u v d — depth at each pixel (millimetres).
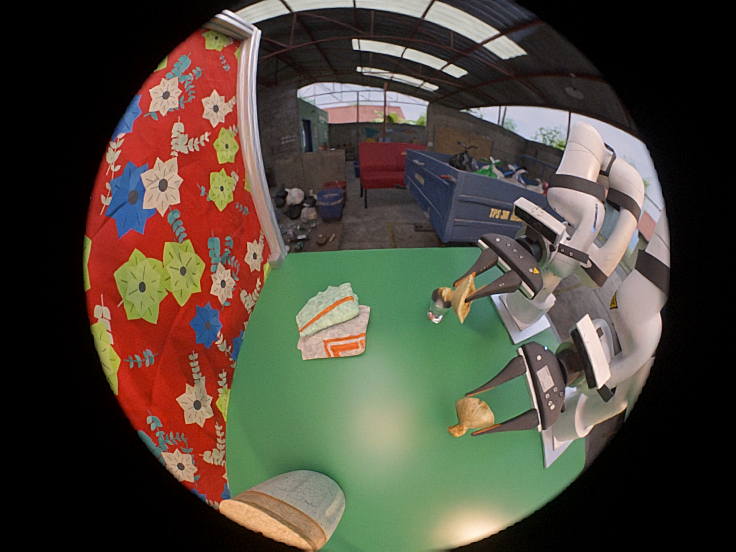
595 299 1173
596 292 1272
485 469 101
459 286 204
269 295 421
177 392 76
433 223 1102
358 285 463
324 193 2479
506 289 184
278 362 287
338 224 2439
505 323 347
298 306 402
